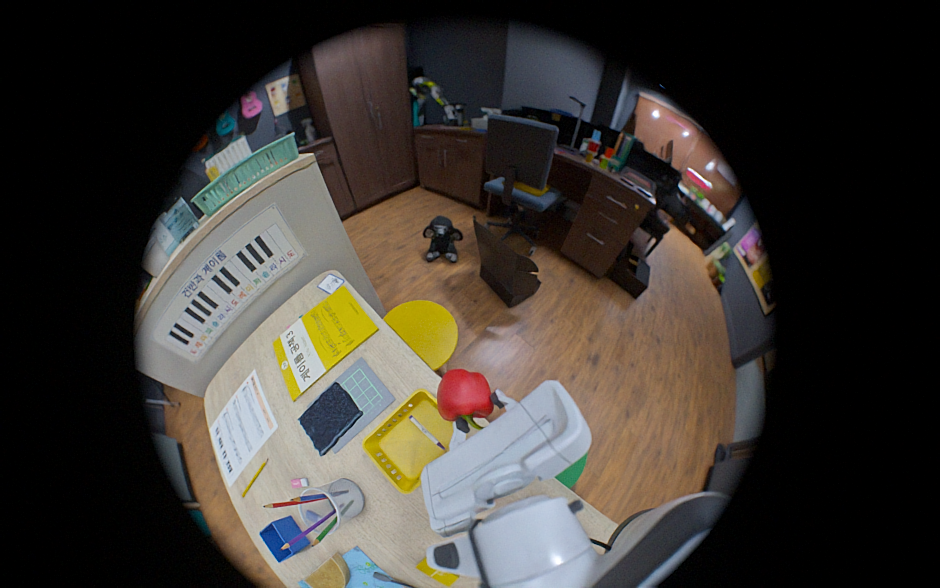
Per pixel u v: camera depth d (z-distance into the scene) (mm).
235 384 364
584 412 864
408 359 415
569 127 959
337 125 937
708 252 1823
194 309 259
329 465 303
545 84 1006
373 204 1836
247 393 356
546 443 136
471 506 141
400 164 1644
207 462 573
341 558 200
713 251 1752
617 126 1944
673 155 1495
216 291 303
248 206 270
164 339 186
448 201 1820
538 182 826
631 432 787
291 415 344
